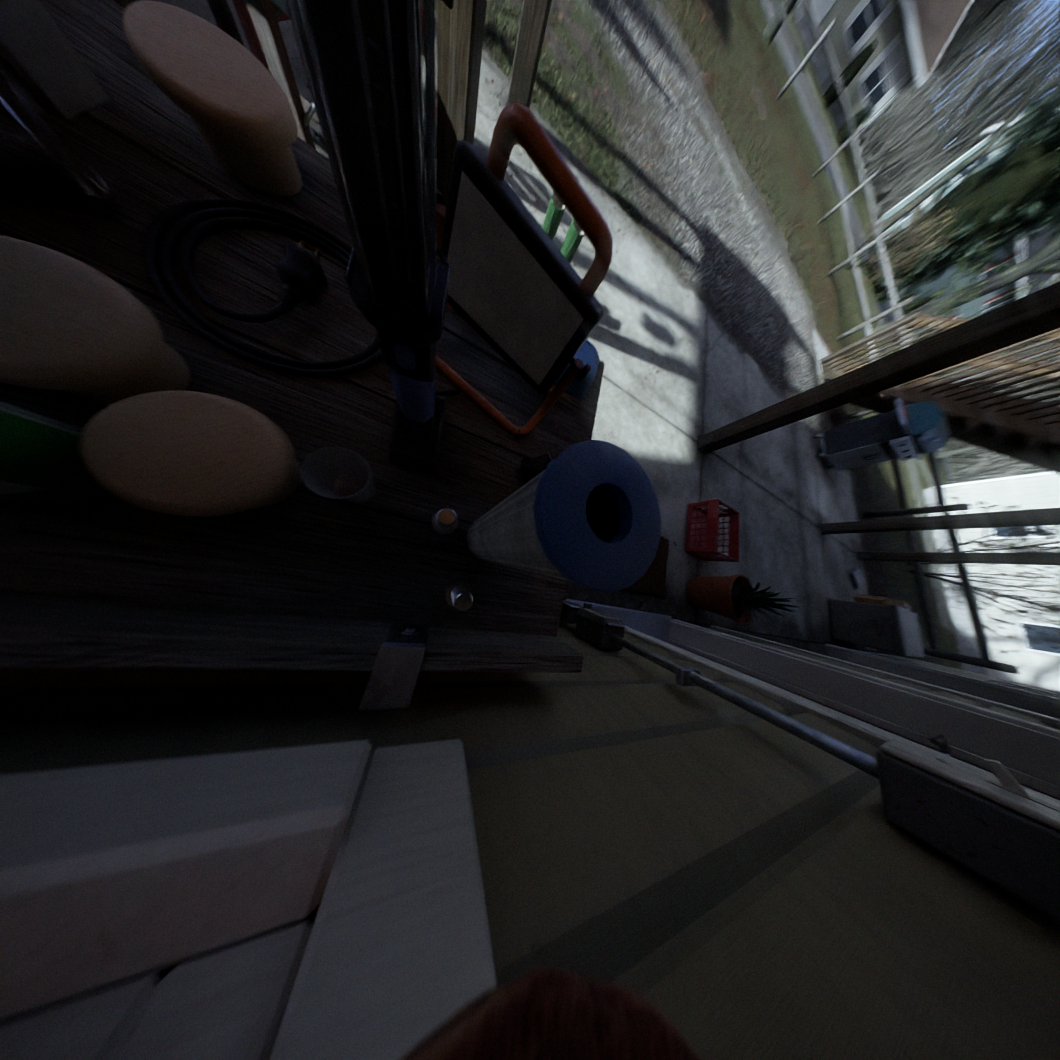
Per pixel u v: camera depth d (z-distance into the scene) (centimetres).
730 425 196.3
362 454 25.7
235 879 8.9
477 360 33.6
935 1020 9.7
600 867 12.6
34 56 17.4
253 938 9.7
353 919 8.6
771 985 9.6
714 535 170.7
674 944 11.4
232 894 8.8
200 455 16.3
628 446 173.2
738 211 373.9
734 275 325.8
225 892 8.8
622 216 211.3
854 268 632.0
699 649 145.4
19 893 7.1
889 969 10.9
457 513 29.5
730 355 281.0
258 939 8.8
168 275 20.3
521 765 17.5
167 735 14.6
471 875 10.5
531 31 137.2
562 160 16.8
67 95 18.9
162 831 8.7
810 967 10.3
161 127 21.8
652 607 162.3
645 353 199.3
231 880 8.9
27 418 13.5
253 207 23.8
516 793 15.4
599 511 14.4
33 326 14.0
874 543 499.8
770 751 26.9
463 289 23.5
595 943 10.4
